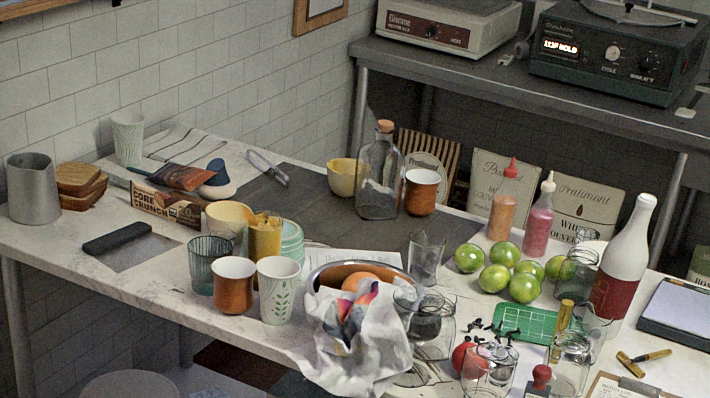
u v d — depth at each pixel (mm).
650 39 2880
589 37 2955
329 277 1807
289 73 2942
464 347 1659
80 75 2140
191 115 2567
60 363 2445
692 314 1879
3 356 2244
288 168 2330
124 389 2346
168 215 2037
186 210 2008
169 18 2344
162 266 1892
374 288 1643
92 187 2049
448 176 3513
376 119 3631
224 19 2546
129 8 2205
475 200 3486
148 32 2293
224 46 2589
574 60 3010
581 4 3133
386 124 2052
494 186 3435
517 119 3797
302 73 3013
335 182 2188
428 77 3167
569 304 1679
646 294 2002
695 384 1745
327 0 2941
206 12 2466
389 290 1648
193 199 2096
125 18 2205
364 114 3361
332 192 2245
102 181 2078
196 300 1803
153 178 2169
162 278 1855
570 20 2961
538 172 3353
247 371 3185
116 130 2189
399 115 3812
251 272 1761
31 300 2261
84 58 2133
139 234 1970
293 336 1738
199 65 2520
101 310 2519
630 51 2920
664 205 3016
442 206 2249
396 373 1587
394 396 1626
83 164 2095
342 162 2244
